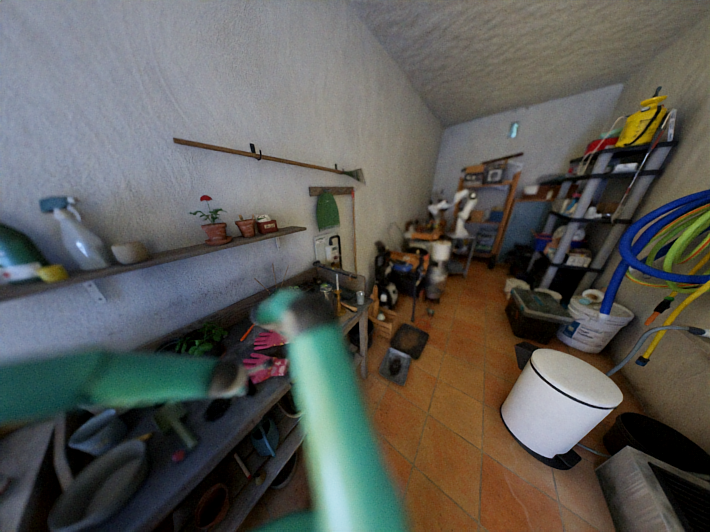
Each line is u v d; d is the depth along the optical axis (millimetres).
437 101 2457
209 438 498
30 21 419
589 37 1465
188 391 286
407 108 2105
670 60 1545
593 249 2030
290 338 239
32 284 441
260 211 1001
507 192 3253
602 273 1802
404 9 1189
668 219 1047
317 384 202
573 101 2463
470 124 3260
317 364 211
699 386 895
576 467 901
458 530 756
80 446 434
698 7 1197
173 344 760
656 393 1075
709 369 873
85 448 442
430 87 2117
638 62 1793
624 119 2019
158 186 667
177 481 418
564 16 1271
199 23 656
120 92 554
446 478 905
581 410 762
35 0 418
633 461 726
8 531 327
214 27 690
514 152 3020
